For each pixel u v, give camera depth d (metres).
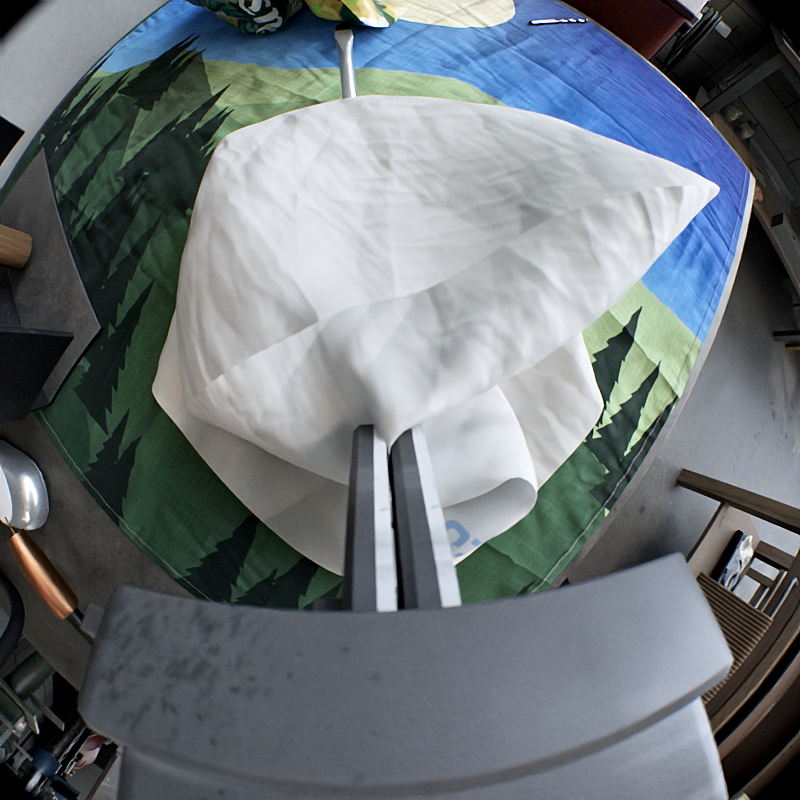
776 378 1.089
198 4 0.094
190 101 0.143
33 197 0.135
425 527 0.063
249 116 0.147
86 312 0.148
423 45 0.146
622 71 0.150
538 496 0.171
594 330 0.165
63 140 0.136
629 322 0.164
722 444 1.092
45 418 0.156
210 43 0.137
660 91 0.152
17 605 0.134
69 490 0.161
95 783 0.704
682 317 0.167
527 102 0.153
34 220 0.138
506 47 0.147
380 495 0.071
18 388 0.106
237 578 0.169
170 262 0.153
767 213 0.715
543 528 0.173
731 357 1.062
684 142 0.157
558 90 0.152
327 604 0.056
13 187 0.131
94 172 0.143
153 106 0.141
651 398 0.170
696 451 1.085
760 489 1.136
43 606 0.168
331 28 0.142
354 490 0.073
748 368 1.072
